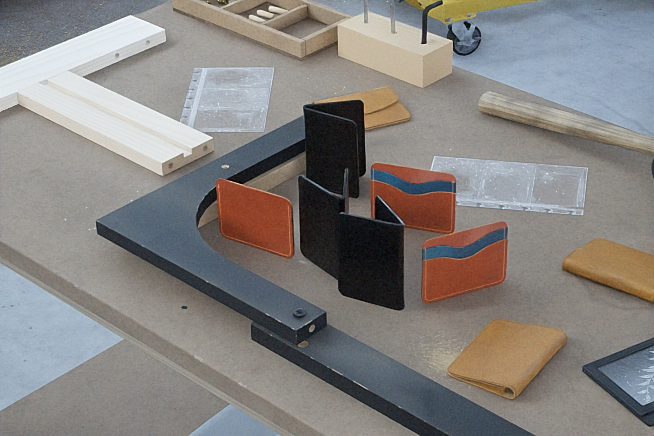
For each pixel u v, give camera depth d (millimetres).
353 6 3895
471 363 1378
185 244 1509
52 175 1715
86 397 2159
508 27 3757
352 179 1640
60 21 3858
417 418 1294
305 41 1952
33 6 3947
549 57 3601
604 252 1526
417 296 1486
